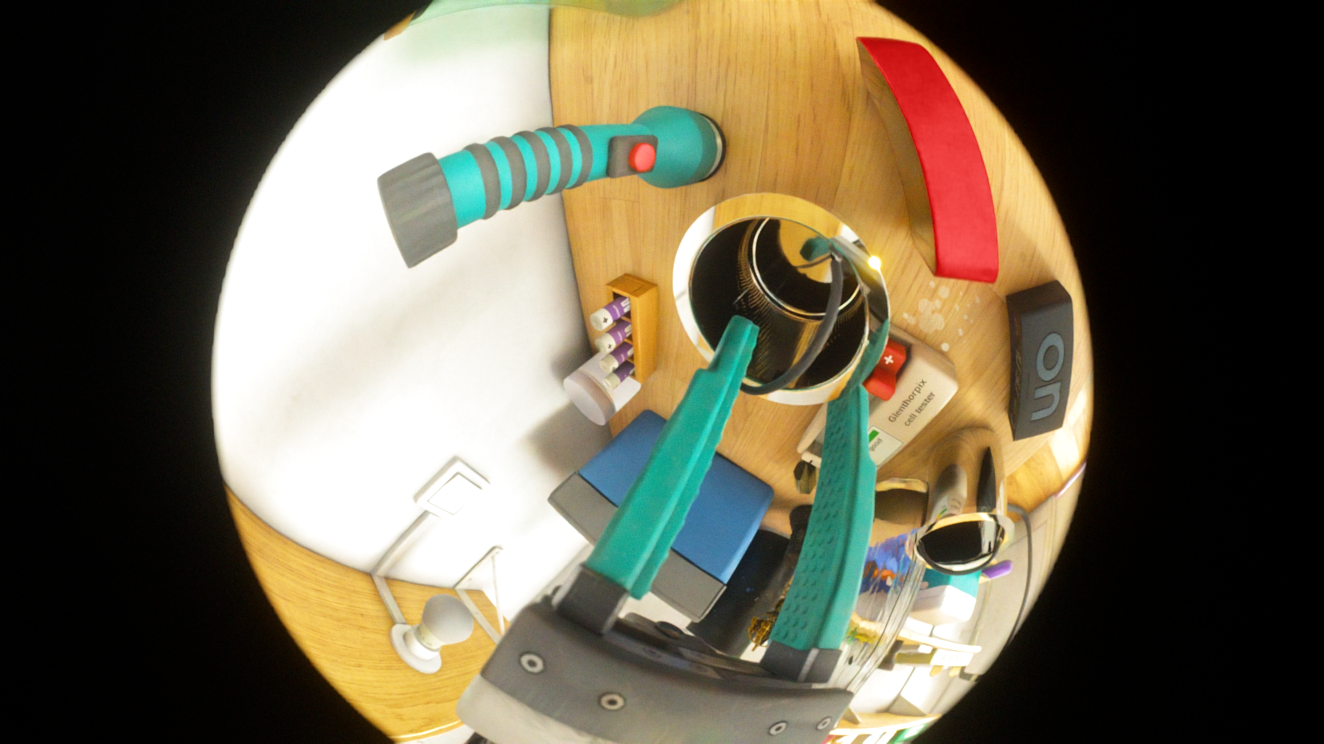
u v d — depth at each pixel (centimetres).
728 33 5.0
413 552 22.6
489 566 39.5
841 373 8.5
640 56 8.1
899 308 10.2
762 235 13.2
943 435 11.1
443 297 17.2
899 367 10.3
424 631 12.9
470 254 17.4
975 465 7.3
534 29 6.3
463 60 5.4
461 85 7.3
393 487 18.5
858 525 5.6
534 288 24.6
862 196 8.3
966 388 8.7
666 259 18.9
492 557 37.5
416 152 8.8
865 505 6.0
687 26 5.3
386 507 18.0
